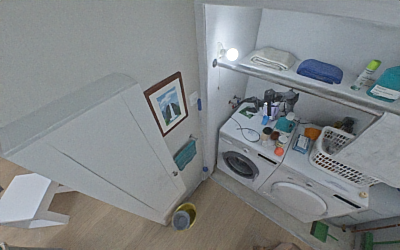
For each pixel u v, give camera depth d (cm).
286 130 132.8
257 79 169.3
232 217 179.6
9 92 32.2
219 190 203.2
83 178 43.8
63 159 36.7
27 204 150.3
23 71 32.7
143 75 60.2
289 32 121.2
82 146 40.1
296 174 121.0
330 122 147.3
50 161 34.4
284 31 123.0
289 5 44.2
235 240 163.3
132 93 44.7
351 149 64.5
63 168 37.6
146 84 63.4
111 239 168.3
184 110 93.2
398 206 107.2
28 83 34.3
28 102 35.8
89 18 38.2
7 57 29.6
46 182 167.7
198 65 86.6
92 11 38.0
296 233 163.6
